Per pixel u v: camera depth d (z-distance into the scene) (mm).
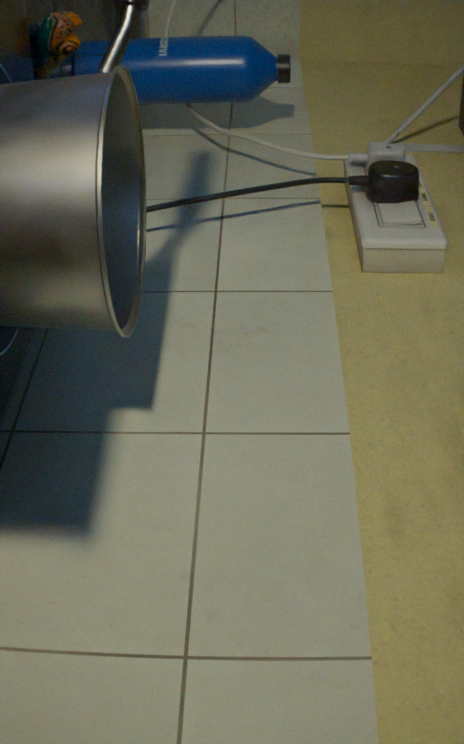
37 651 486
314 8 1338
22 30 565
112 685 467
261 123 1134
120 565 538
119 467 611
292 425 641
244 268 824
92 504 582
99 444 631
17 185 440
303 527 560
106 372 700
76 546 552
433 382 693
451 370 705
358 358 721
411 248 809
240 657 481
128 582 527
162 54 986
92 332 746
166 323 753
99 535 559
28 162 440
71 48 629
